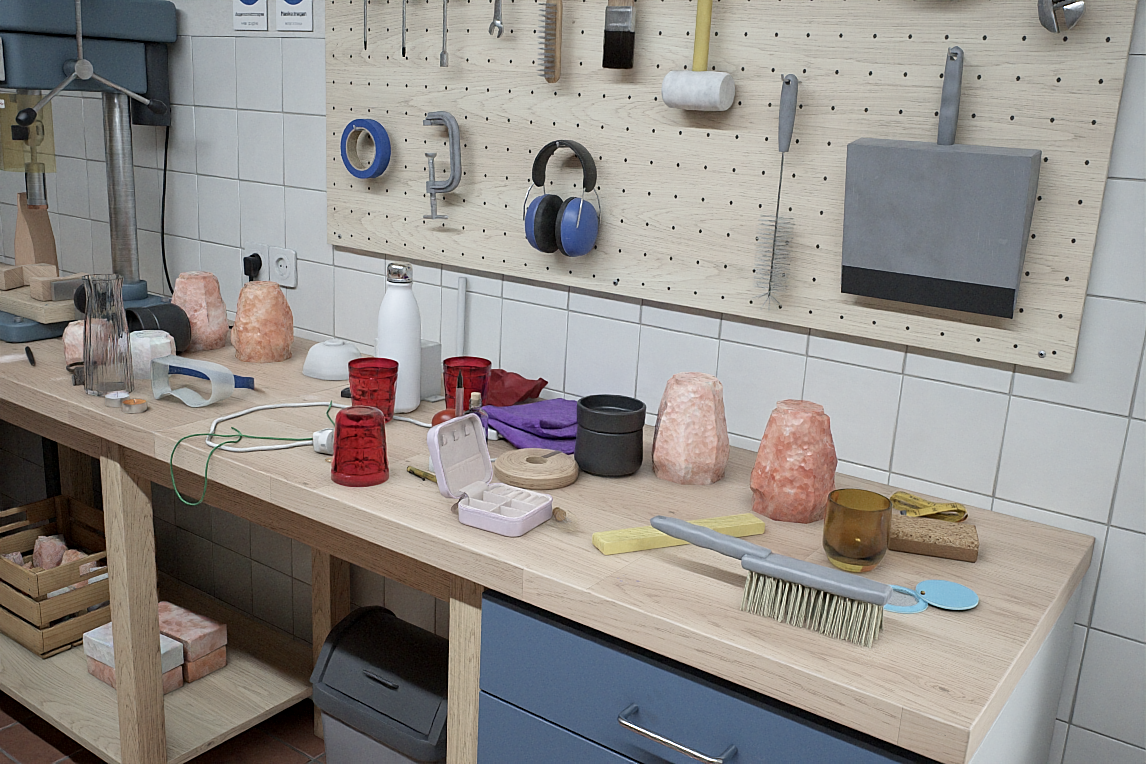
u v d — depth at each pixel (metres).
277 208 2.314
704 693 1.169
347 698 1.877
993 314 1.434
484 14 1.869
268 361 2.116
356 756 1.891
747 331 1.707
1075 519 1.467
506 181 1.909
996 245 1.399
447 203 2.000
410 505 1.433
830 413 1.649
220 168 2.402
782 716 1.116
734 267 1.677
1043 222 1.401
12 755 2.308
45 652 2.375
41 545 2.621
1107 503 1.438
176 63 2.424
